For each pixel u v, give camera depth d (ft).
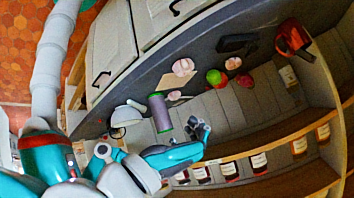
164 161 0.328
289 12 0.669
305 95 1.459
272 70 1.814
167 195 2.408
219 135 2.266
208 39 0.879
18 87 2.631
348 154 0.523
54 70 0.864
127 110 1.592
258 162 1.190
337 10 0.483
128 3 1.594
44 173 0.427
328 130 0.735
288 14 0.696
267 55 1.554
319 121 0.783
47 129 0.606
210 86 2.203
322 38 1.180
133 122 1.925
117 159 1.477
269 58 1.712
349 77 0.819
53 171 0.482
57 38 0.892
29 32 1.537
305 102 1.453
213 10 0.880
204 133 0.444
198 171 1.577
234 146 1.629
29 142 0.436
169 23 1.021
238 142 1.748
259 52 1.371
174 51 0.921
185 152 0.359
